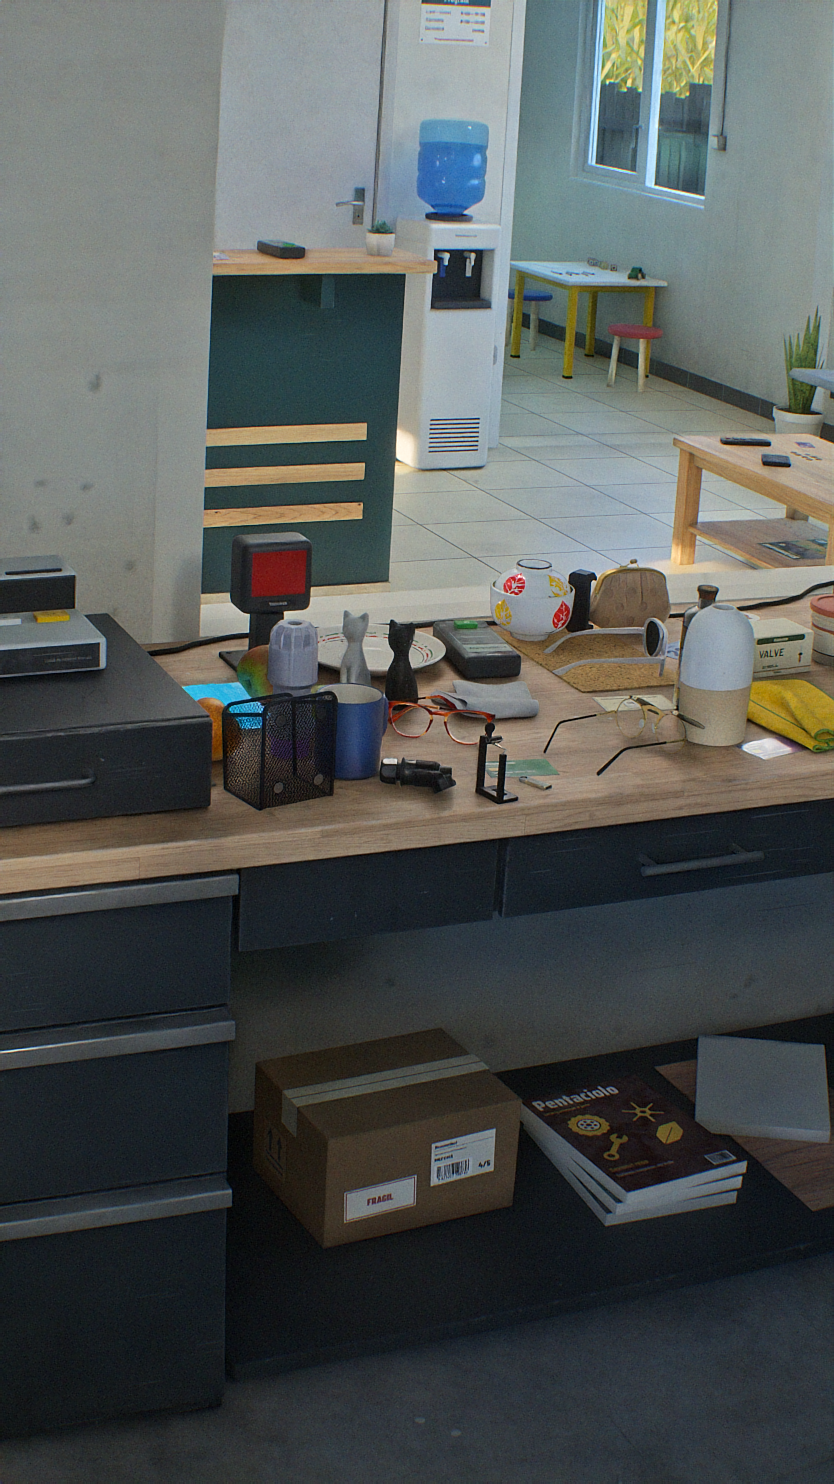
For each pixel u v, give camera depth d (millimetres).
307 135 8213
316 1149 2921
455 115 8425
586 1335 3107
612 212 11126
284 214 8285
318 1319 2778
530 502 8079
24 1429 2565
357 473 6399
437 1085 3043
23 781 2346
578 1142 3145
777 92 9607
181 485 2982
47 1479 2702
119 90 2760
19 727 2348
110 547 2970
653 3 10604
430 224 8139
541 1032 3537
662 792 2593
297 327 6181
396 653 2798
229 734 2559
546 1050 3554
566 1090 3295
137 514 2970
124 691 2482
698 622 2722
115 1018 2436
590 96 11318
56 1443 2779
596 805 2560
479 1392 2959
